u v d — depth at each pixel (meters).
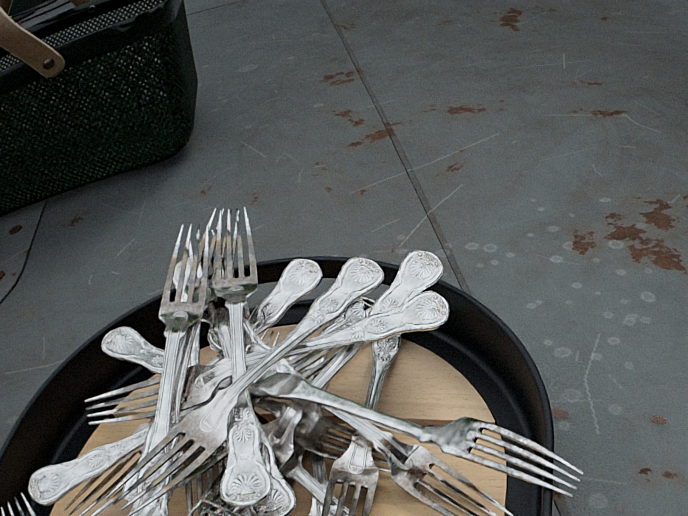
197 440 0.355
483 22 0.897
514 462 0.344
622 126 0.672
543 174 0.619
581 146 0.648
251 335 0.412
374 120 0.712
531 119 0.689
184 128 0.669
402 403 0.437
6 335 0.555
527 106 0.709
